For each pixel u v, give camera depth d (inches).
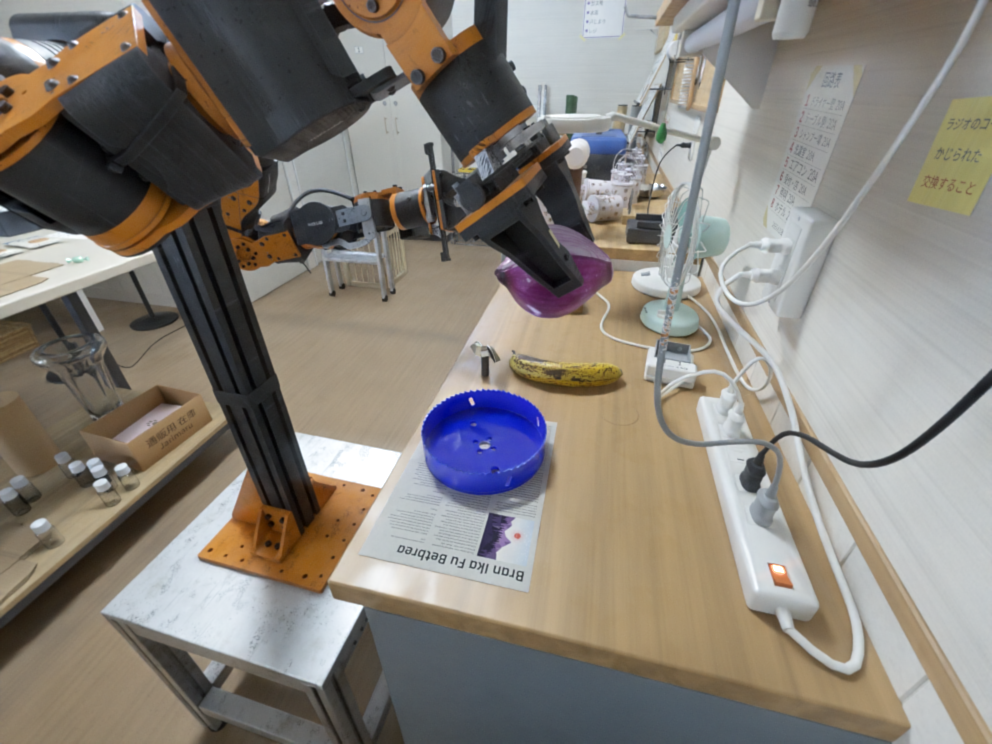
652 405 24.30
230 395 25.03
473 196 8.28
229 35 8.63
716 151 41.40
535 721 17.83
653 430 22.53
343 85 9.39
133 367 85.33
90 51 8.48
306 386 79.69
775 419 22.38
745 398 24.83
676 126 68.21
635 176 52.60
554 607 14.89
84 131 8.71
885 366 14.95
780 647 13.85
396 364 85.93
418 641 16.50
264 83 8.97
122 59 8.01
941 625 11.72
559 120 28.42
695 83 47.27
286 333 96.94
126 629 27.98
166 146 9.14
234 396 24.98
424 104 10.18
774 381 22.83
